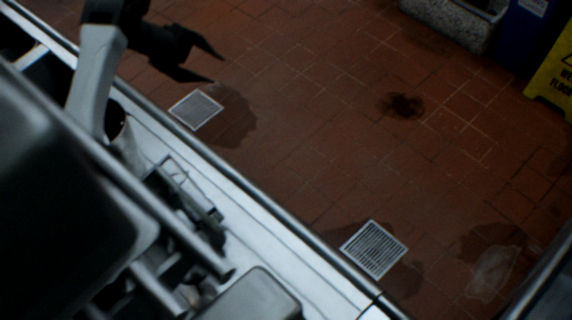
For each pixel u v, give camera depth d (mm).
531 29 1982
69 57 1474
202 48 876
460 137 2146
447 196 2036
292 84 2414
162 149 1272
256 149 2282
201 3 2777
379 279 1938
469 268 1894
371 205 2074
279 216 1126
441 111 2219
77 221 366
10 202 311
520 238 1907
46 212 339
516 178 2019
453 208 2009
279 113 2350
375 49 2436
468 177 2057
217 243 1136
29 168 306
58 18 2928
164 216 437
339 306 1032
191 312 1078
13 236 331
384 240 2002
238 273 1097
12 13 1626
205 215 1071
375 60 2404
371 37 2475
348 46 2470
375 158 2166
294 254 1096
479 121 2165
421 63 2356
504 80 2243
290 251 1100
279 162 2233
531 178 2007
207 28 2676
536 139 2081
